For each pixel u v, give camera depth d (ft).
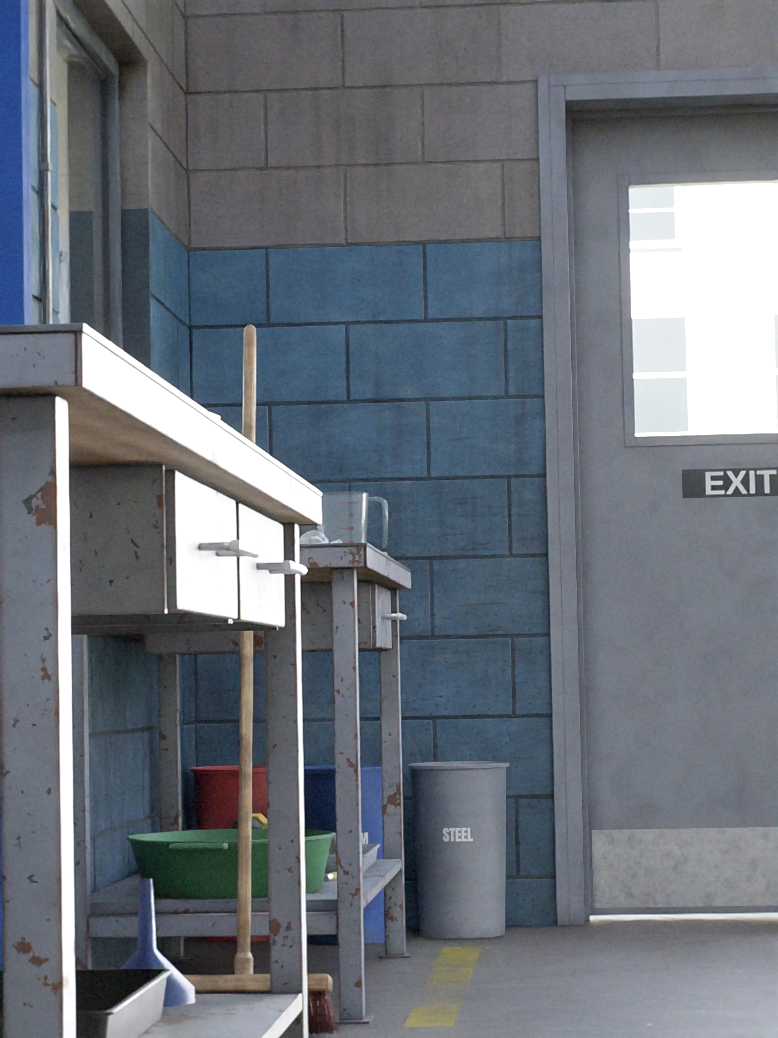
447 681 21.929
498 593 21.943
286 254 22.242
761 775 22.212
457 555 21.987
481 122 22.191
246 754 15.497
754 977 17.767
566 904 21.706
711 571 22.345
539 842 21.793
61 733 6.144
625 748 22.308
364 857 18.163
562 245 22.037
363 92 22.278
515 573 21.943
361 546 15.871
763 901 22.144
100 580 8.207
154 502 8.209
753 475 22.367
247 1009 10.684
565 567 21.873
